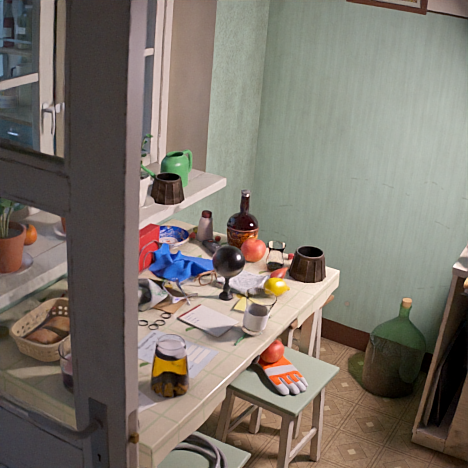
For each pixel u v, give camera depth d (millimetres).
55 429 1181
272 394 2252
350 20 2779
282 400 2227
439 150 2779
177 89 2800
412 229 2960
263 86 3089
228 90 2843
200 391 1751
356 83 2864
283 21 2930
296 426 2662
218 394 1788
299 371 2380
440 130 2748
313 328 2471
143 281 2102
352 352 3283
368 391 3008
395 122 2836
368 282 3157
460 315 2760
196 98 2769
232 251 2104
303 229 3238
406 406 2920
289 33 2936
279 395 2250
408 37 2681
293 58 2969
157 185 2518
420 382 3087
